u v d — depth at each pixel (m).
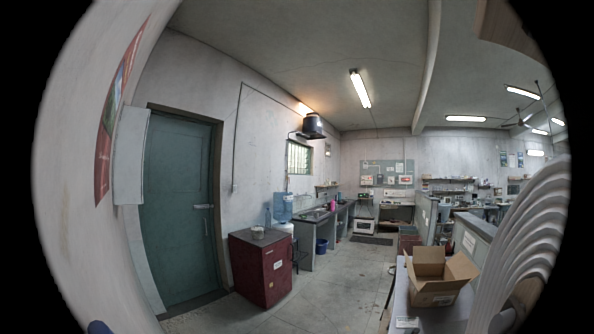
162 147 1.175
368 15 0.922
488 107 1.622
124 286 0.162
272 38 1.329
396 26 0.961
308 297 1.607
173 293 1.066
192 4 0.657
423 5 0.582
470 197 2.816
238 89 1.726
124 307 0.090
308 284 1.892
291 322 1.174
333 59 1.680
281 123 2.463
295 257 1.931
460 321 0.257
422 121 2.719
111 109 0.173
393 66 1.614
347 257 2.677
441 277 0.660
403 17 0.818
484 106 1.667
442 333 0.256
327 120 3.989
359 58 1.596
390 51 1.352
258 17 1.014
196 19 0.854
